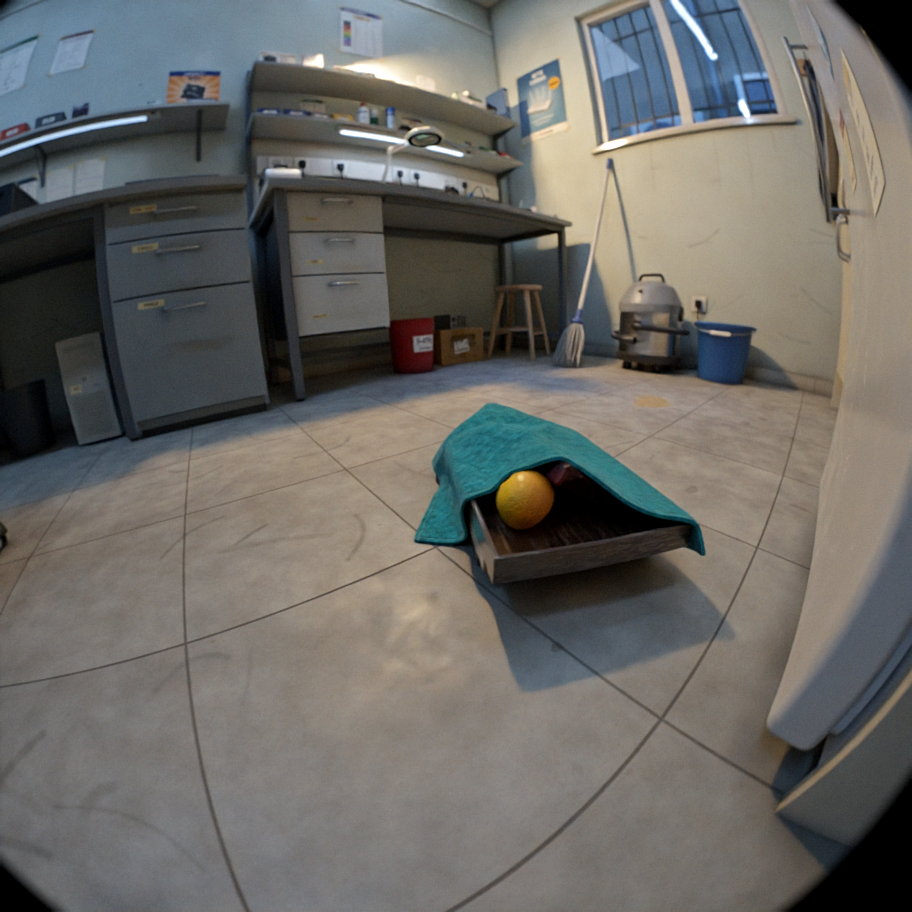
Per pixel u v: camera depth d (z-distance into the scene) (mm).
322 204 1253
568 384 1404
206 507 605
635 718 218
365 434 953
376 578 422
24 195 706
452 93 1953
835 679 99
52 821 88
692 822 121
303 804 176
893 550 79
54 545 459
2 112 591
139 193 827
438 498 589
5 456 1001
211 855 124
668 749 183
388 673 293
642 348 1569
